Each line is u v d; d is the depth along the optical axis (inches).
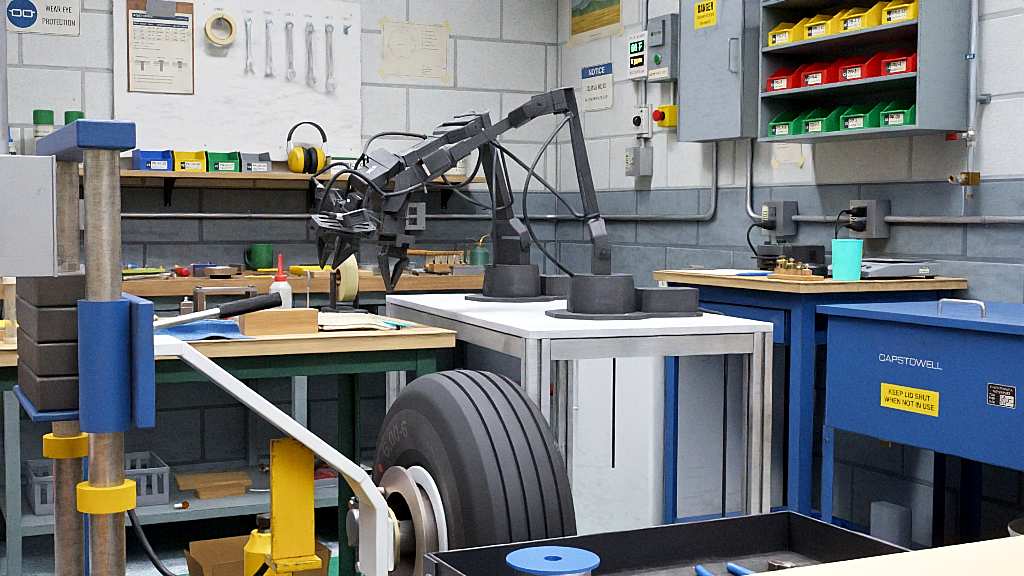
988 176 125.42
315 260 190.02
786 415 154.70
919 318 104.72
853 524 140.50
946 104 124.77
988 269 125.62
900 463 137.25
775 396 151.57
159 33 176.87
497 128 96.68
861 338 111.82
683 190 173.77
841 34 133.08
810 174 149.65
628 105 186.13
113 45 174.63
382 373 195.65
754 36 154.87
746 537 51.24
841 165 144.66
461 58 198.30
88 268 53.48
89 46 174.40
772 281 122.02
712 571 48.82
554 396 128.99
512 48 202.00
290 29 184.15
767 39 145.59
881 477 139.96
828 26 134.97
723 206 165.42
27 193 42.62
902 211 136.09
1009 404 97.08
